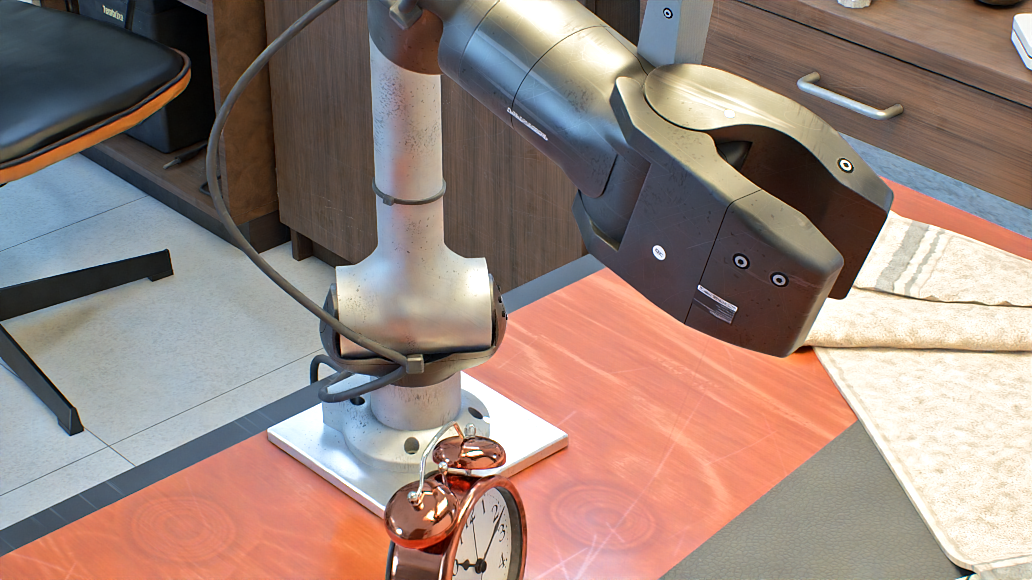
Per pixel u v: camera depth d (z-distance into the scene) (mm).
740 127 876
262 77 3132
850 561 1335
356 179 3003
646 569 1332
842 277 909
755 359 1557
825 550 1345
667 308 899
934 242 1684
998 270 1641
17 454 2785
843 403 1504
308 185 3110
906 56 2021
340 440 1444
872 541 1354
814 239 848
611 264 911
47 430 2835
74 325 3083
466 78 928
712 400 1508
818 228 894
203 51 3362
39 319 3099
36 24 2877
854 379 1524
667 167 857
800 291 853
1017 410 1483
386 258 1360
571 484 1416
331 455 1428
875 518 1376
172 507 1394
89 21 2888
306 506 1394
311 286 3183
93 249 3291
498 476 1240
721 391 1518
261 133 3173
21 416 2866
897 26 2040
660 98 874
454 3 917
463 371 1544
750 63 2194
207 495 1406
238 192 3186
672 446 1456
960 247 1675
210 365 2982
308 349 3020
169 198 3404
